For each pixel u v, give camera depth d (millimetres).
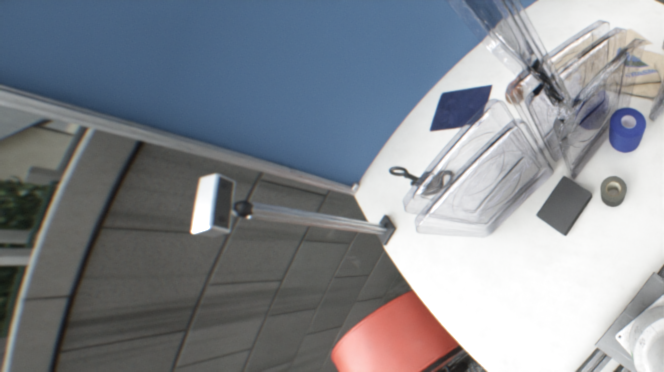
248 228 286
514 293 428
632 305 390
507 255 442
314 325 581
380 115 436
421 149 490
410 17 345
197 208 105
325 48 243
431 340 520
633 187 466
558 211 427
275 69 191
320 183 362
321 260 528
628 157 478
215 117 146
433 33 418
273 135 235
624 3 580
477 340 409
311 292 527
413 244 446
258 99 189
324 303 599
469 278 433
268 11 145
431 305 421
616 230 451
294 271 442
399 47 371
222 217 125
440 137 494
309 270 494
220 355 271
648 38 546
